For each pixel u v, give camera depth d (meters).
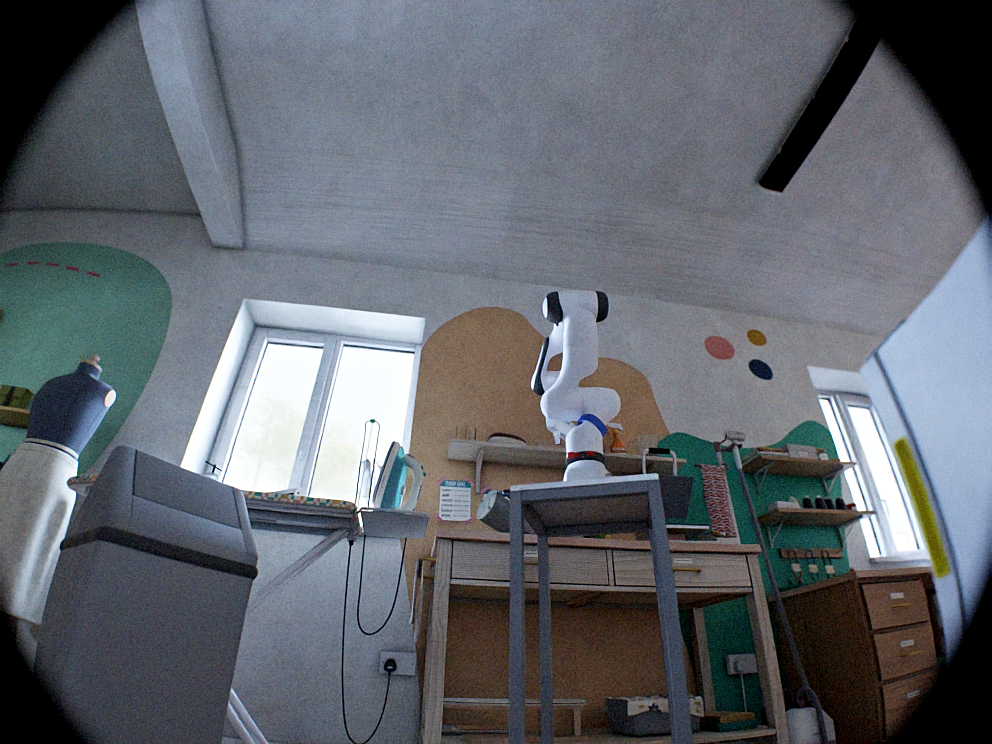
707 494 2.202
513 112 2.410
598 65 2.179
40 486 1.529
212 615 0.922
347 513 1.467
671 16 1.954
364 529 1.661
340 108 2.396
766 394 2.893
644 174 2.695
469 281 3.013
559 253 3.021
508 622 1.993
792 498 2.410
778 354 3.100
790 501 2.407
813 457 2.479
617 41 2.074
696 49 2.072
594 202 2.852
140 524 0.858
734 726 1.490
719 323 3.162
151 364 2.371
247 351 2.794
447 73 2.240
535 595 1.863
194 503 1.034
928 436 0.557
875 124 2.263
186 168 2.366
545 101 2.352
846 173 2.560
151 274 2.680
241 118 2.424
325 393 2.725
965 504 0.484
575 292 1.509
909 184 2.550
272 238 2.887
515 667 1.005
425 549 2.104
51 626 0.800
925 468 0.568
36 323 2.383
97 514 0.868
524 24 2.031
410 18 2.014
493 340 2.789
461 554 1.603
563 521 1.446
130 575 0.814
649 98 2.306
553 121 2.445
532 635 1.978
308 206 2.793
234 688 1.698
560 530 1.482
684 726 0.851
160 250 2.788
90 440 2.105
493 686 1.852
